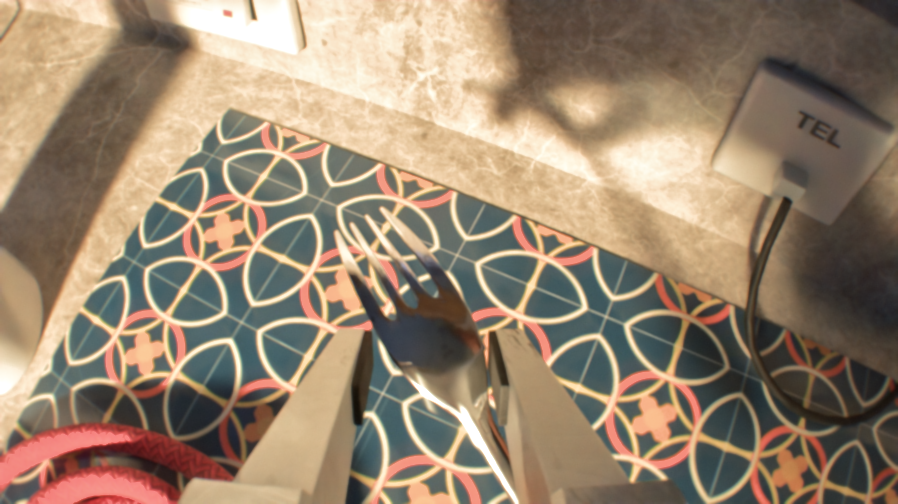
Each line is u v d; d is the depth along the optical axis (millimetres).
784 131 194
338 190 274
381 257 258
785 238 249
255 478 87
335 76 296
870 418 219
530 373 134
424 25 242
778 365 238
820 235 235
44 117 300
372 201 271
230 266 254
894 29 143
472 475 216
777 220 206
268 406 225
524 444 112
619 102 233
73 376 225
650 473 216
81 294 245
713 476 215
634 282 255
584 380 234
